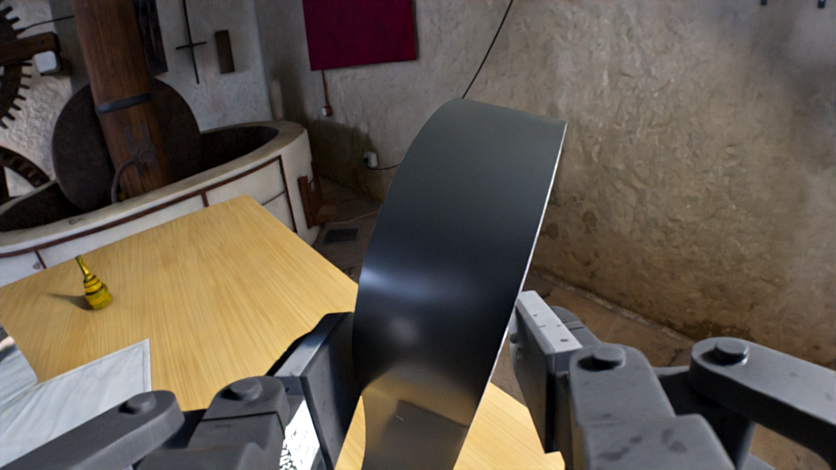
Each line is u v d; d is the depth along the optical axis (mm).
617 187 1210
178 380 281
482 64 1417
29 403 238
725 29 746
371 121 2285
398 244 68
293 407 56
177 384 276
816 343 775
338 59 2209
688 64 867
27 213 1659
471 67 1524
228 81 3309
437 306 66
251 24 3239
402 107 1996
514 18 1262
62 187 1729
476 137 74
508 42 1330
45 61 1794
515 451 215
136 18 2417
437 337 67
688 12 804
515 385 1104
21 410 229
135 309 379
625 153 1141
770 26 655
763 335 913
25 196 1726
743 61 743
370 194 2624
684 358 1082
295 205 1885
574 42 1124
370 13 1800
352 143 2571
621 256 1287
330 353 73
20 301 400
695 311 1099
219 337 334
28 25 2089
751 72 738
